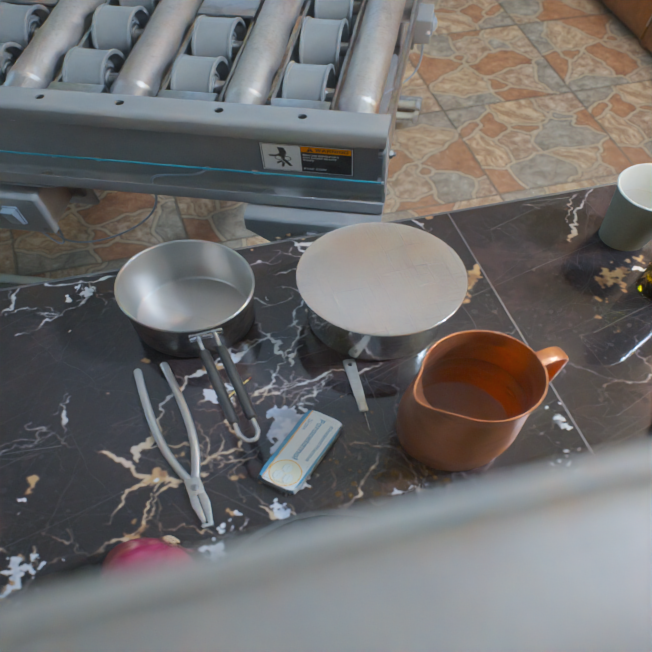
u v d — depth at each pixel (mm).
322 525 100
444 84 2244
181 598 126
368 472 745
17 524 703
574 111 2193
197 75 1088
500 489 102
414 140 2097
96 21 1174
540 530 135
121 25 1170
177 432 763
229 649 122
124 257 1821
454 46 2355
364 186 1135
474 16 2452
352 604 127
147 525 706
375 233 804
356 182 1128
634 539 135
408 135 2108
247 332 829
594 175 2040
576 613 127
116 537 699
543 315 863
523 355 657
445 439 662
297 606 126
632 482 141
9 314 839
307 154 1079
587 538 135
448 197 1974
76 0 1193
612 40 2401
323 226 1130
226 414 688
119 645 122
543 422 783
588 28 2435
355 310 744
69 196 1319
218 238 1865
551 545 134
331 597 127
